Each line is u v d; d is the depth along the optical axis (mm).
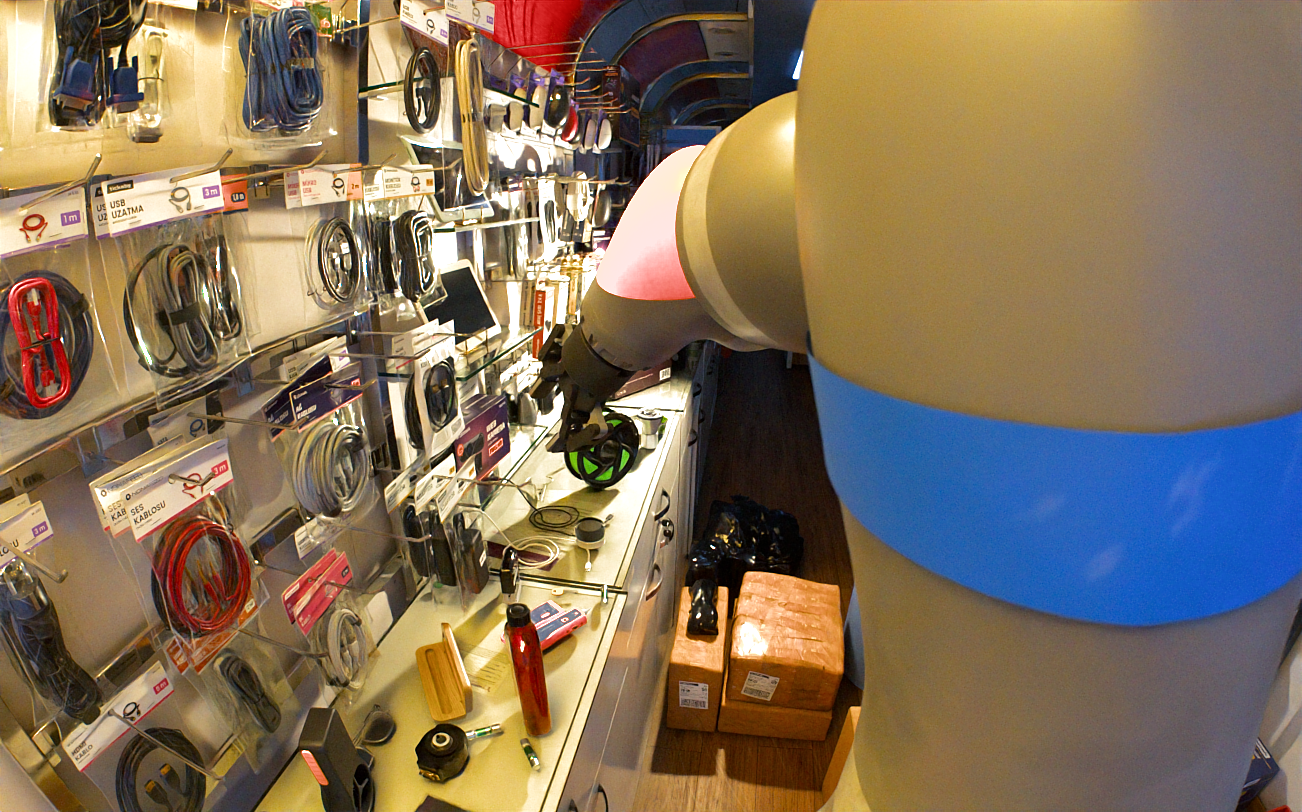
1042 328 55
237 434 637
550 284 1457
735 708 1780
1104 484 54
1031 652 70
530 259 1486
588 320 508
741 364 6106
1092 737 67
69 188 242
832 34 75
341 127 765
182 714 508
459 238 1210
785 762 1702
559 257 1844
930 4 56
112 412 443
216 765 527
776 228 219
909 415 75
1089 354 52
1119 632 59
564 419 608
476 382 1266
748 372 5839
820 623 1852
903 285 71
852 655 2022
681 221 289
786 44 4097
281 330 708
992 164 54
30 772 267
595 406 589
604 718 950
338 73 727
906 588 92
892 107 65
